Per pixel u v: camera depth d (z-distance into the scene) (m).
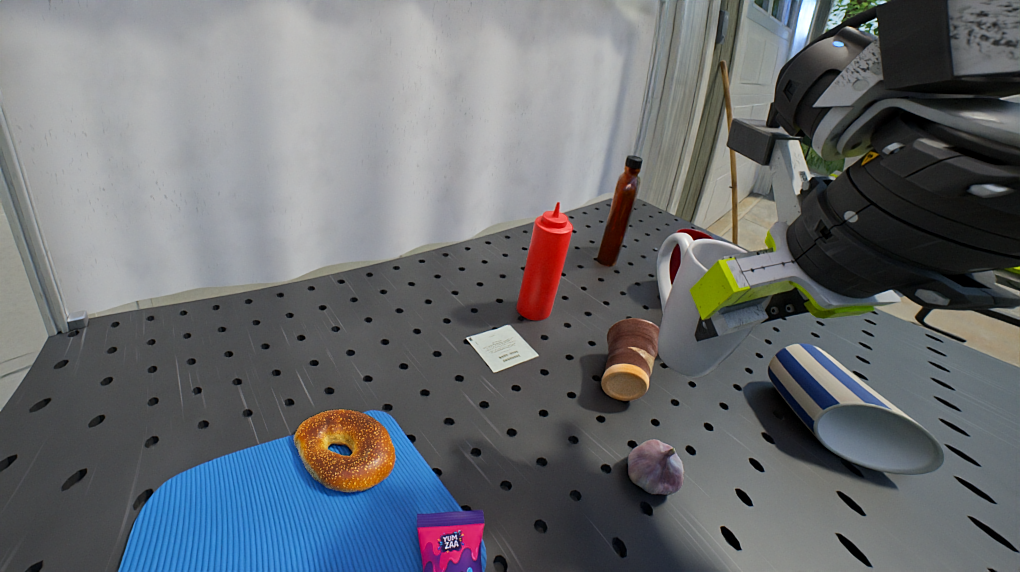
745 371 0.497
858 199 0.173
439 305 0.643
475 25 0.718
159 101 0.485
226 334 0.512
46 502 0.302
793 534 0.328
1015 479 0.429
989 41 0.141
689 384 0.489
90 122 0.434
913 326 0.624
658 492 0.328
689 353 0.286
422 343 0.558
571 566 0.285
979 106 0.161
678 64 1.711
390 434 0.402
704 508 0.331
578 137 0.963
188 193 0.543
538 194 0.954
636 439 0.402
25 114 0.387
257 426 0.384
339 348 0.528
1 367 0.624
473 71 0.743
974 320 2.072
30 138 0.395
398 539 0.290
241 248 0.604
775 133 0.242
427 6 0.654
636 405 0.454
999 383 0.546
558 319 0.627
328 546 0.280
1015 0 0.139
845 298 0.189
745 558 0.307
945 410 0.482
